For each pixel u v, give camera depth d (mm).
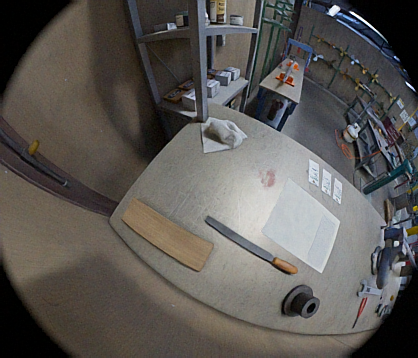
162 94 678
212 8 255
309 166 488
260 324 254
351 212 391
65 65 153
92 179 533
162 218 375
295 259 346
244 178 469
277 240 378
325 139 1753
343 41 1054
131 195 445
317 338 152
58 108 225
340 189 440
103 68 298
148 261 355
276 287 312
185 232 360
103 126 466
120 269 235
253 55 592
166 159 504
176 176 474
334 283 275
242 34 838
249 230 397
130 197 442
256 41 498
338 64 1828
